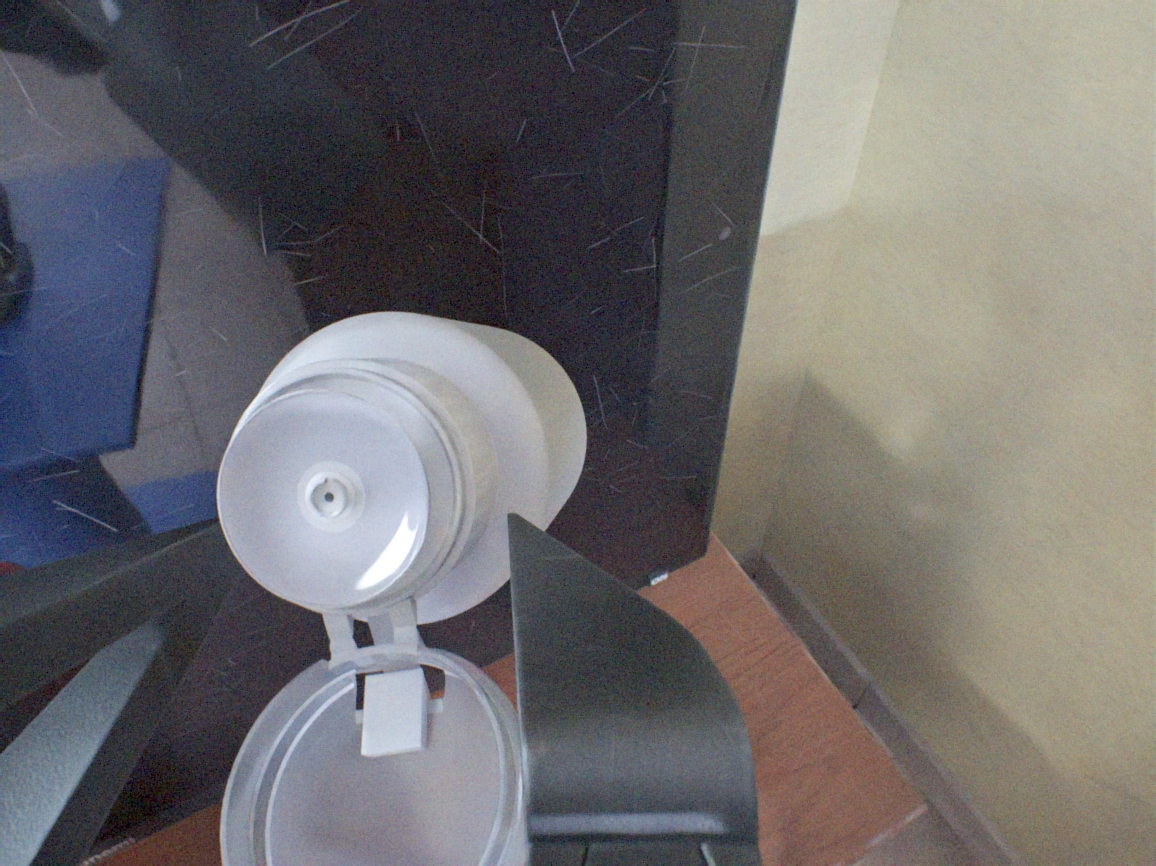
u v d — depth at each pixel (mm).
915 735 970
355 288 256
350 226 241
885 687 1003
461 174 247
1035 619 729
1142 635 632
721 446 432
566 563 113
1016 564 724
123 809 385
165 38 187
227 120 205
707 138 285
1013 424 666
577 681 77
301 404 124
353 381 130
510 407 149
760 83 280
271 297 244
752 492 1034
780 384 893
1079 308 574
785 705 499
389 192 240
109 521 270
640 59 251
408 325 150
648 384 364
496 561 151
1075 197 545
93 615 106
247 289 238
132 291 222
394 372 131
